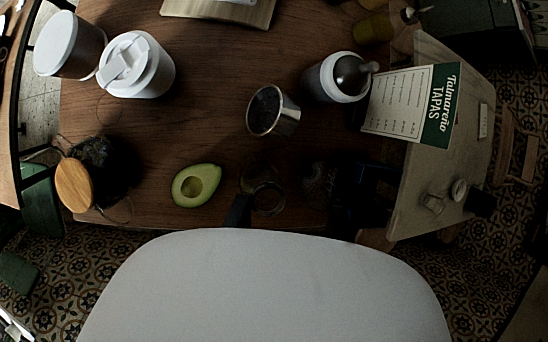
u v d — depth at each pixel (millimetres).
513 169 759
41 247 586
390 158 1335
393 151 1326
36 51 108
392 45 655
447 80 192
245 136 348
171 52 276
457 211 594
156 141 312
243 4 266
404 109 271
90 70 218
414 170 469
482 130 514
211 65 300
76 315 392
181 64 287
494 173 586
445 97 197
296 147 374
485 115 502
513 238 705
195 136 327
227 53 300
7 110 160
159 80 218
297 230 1313
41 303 314
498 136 871
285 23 304
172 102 302
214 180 324
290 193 397
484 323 464
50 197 491
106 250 824
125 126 290
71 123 252
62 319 331
